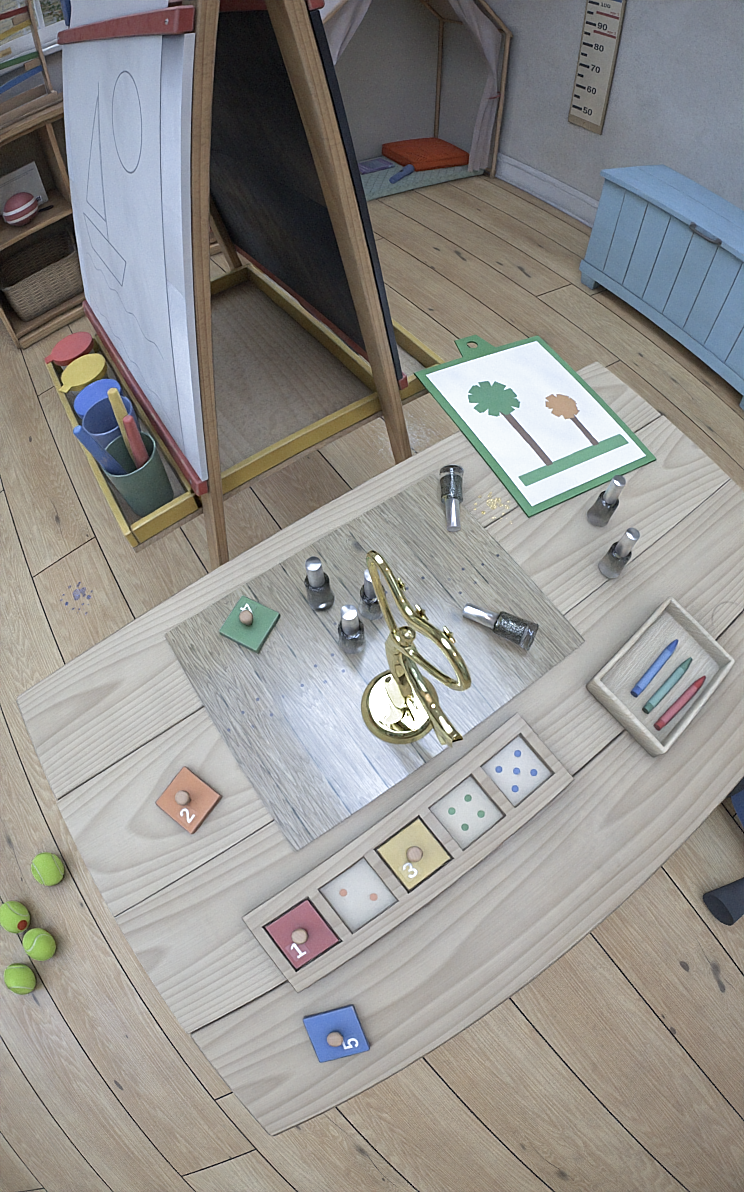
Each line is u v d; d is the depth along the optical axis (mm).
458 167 2087
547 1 1220
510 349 808
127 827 518
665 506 684
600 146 1615
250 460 723
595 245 1548
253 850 512
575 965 859
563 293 1676
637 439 730
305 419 797
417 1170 677
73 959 854
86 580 1211
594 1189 622
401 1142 709
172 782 532
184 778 534
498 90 1730
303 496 1300
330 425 761
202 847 512
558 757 549
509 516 675
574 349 1541
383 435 1380
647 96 1291
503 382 774
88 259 701
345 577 638
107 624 1163
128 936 469
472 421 739
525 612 617
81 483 1337
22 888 909
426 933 477
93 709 573
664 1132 671
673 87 1184
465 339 817
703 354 1458
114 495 728
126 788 536
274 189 578
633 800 526
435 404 1428
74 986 829
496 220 1908
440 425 1395
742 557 651
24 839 955
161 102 308
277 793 535
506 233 1858
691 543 659
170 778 542
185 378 530
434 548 653
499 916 482
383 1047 426
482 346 810
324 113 355
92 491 1324
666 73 1158
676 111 1253
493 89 1695
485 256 1771
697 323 1414
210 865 505
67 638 1148
